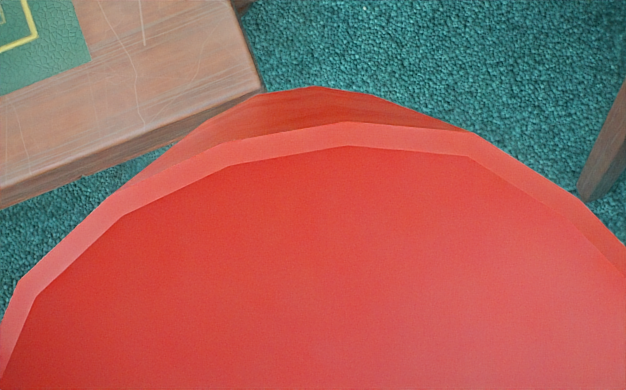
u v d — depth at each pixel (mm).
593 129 1133
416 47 1169
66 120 387
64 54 391
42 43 393
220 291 111
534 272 108
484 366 116
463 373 116
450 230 108
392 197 106
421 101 1158
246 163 102
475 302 112
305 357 116
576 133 1134
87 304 106
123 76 388
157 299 109
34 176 386
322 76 1174
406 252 111
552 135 1136
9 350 104
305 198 106
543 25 1159
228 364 116
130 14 392
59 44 392
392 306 115
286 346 116
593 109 1137
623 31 1149
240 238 108
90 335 108
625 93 799
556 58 1151
